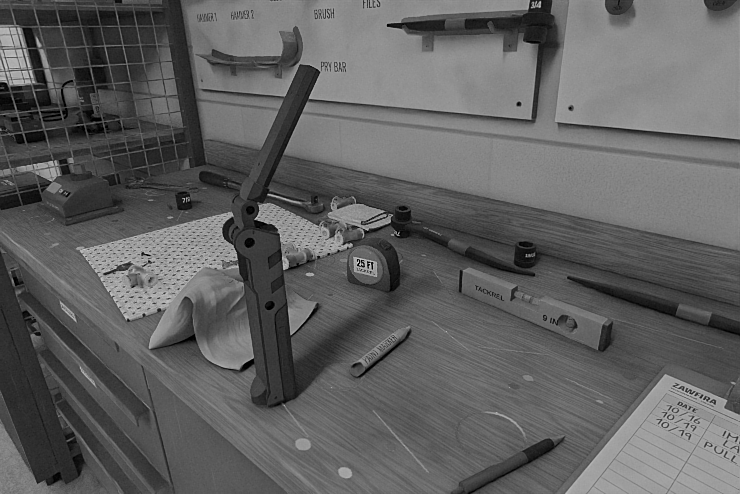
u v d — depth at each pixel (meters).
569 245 0.867
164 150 1.840
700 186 0.724
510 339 0.661
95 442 1.284
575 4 0.743
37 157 1.331
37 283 1.194
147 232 1.060
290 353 0.537
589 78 0.761
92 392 1.154
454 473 0.463
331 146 1.226
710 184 0.715
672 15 0.668
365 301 0.764
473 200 0.972
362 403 0.553
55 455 1.520
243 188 0.475
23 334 1.370
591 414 0.529
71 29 2.071
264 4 1.201
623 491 0.434
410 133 1.050
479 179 0.971
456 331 0.681
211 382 0.593
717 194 0.713
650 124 0.725
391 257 0.779
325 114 1.206
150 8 1.428
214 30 1.370
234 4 1.277
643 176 0.771
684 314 0.687
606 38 0.729
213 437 0.700
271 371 0.530
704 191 0.723
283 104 0.470
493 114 0.887
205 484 0.791
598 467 0.458
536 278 0.821
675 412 0.521
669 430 0.498
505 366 0.608
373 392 0.570
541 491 0.442
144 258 0.923
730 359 0.610
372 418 0.531
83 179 1.182
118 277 0.852
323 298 0.776
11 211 1.215
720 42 0.642
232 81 1.386
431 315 0.722
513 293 0.715
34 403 1.436
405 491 0.446
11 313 1.335
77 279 0.859
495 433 0.507
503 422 0.521
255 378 0.562
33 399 1.431
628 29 0.707
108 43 1.879
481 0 0.838
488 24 0.764
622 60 0.724
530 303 0.697
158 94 1.739
